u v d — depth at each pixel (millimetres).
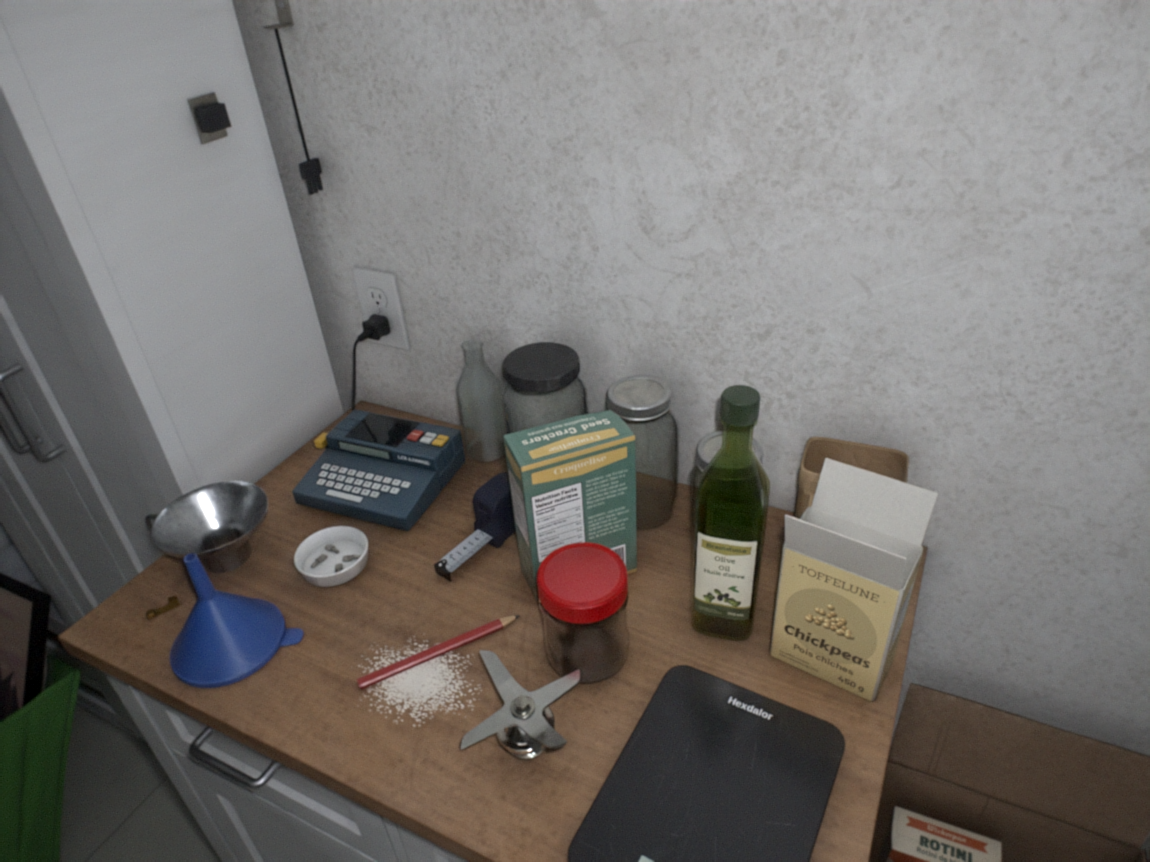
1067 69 602
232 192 934
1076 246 664
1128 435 728
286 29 909
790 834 614
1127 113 600
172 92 839
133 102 804
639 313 900
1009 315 718
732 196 776
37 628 1409
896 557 612
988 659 940
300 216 1063
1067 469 771
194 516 935
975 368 758
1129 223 638
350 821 820
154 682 790
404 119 902
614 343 939
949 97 647
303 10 885
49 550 1303
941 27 624
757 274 808
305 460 1091
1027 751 936
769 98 711
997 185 666
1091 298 680
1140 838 923
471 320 1024
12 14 691
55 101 737
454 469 1033
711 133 752
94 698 1704
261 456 1067
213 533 941
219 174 913
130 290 846
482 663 788
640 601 845
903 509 688
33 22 707
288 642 821
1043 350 721
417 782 686
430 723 734
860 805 648
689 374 914
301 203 1049
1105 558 803
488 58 814
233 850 1098
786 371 854
